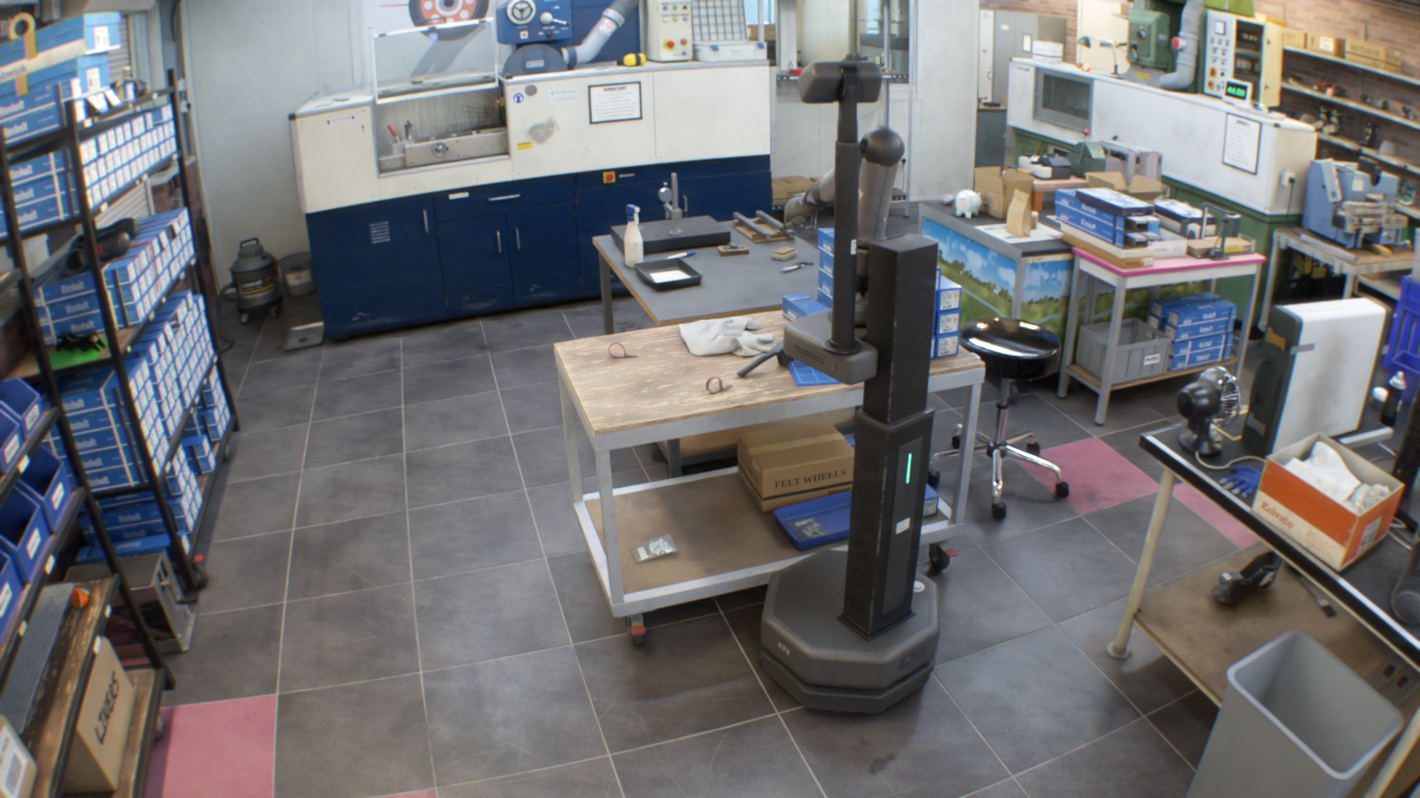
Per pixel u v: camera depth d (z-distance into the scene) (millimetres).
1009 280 3989
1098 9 8794
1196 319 4010
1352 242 4156
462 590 3011
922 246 1961
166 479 2878
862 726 2420
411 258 5023
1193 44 5011
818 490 3114
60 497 1851
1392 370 2440
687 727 2440
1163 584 2894
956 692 2518
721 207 5531
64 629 1870
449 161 4957
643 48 5440
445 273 5134
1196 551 3051
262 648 2679
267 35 5472
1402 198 5321
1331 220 4272
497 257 5202
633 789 2230
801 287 3332
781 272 3495
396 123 5060
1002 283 4049
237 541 3243
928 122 7545
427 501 3531
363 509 3474
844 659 2340
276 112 5757
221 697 2445
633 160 5182
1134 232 3616
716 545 2923
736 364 2740
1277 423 2101
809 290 3301
